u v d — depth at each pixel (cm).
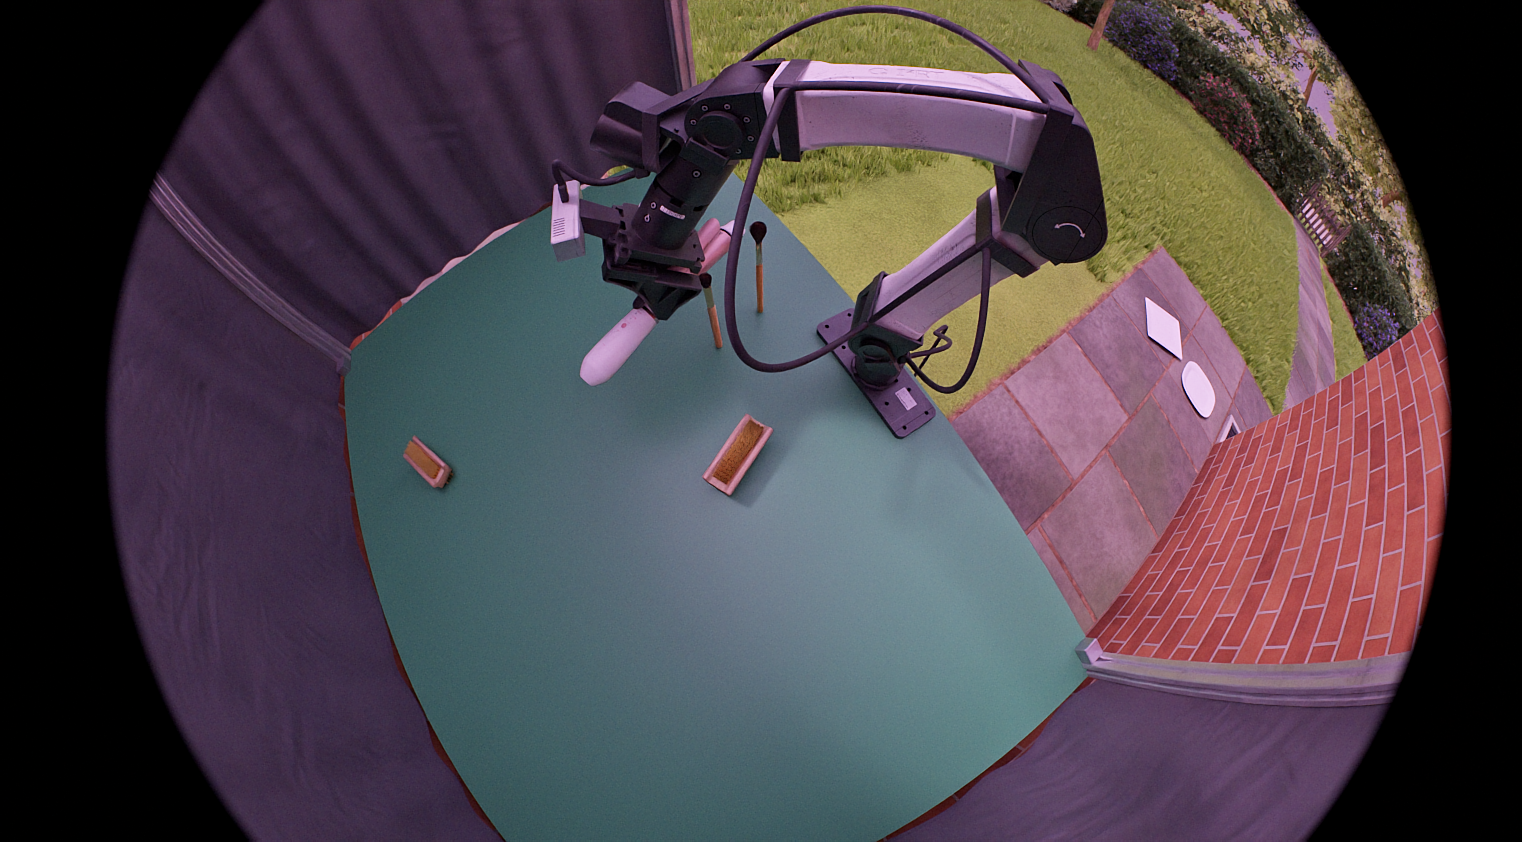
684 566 51.3
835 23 237.1
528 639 47.1
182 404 15.0
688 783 41.8
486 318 62.9
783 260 66.3
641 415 57.5
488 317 63.0
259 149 18.6
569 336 61.5
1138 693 35.3
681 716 45.0
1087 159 18.1
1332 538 37.4
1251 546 69.5
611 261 35.3
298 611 28.4
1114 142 209.6
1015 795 34.0
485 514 52.4
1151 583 105.1
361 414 56.9
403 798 26.1
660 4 46.5
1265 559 60.1
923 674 47.0
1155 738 25.4
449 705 42.5
